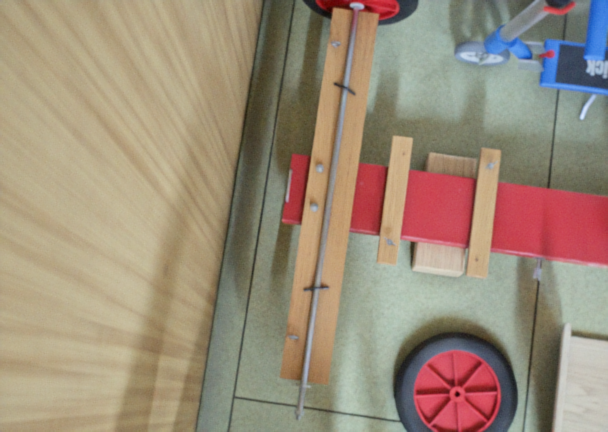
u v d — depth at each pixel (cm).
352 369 205.2
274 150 213.5
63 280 90.6
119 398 123.0
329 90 202.0
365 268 208.8
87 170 93.6
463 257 201.5
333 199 198.0
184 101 139.5
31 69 74.1
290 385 204.7
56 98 81.2
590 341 204.6
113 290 111.5
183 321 167.0
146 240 126.2
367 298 207.7
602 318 206.6
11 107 71.0
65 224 88.8
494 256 209.0
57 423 95.4
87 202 95.2
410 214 199.6
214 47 159.7
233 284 208.5
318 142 200.1
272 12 219.0
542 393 204.0
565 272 208.3
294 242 209.9
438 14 218.6
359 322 206.9
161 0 115.6
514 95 215.2
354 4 203.6
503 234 198.7
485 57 205.7
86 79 89.1
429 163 205.0
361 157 213.1
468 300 207.5
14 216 74.9
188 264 163.9
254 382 204.9
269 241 210.0
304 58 217.1
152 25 112.7
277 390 204.6
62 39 80.6
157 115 122.3
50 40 77.6
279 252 209.6
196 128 153.0
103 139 98.0
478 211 197.6
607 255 197.8
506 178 212.0
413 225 199.2
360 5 203.6
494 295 207.6
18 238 76.5
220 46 165.9
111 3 94.0
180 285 158.5
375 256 209.3
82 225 94.6
